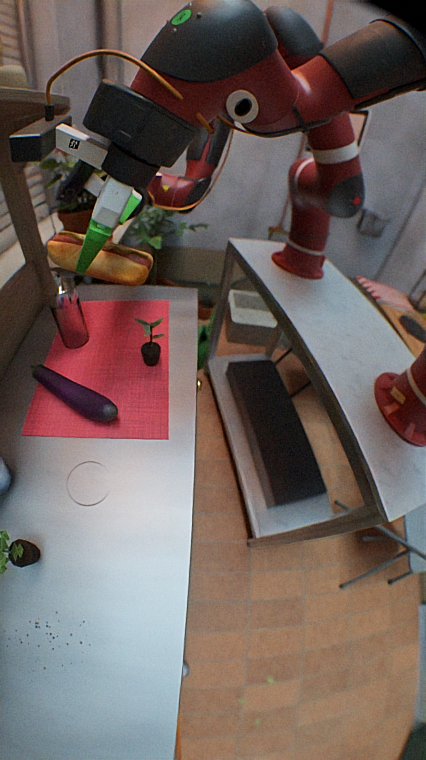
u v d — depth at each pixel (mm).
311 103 134
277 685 709
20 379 484
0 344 483
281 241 1429
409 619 784
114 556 323
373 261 1377
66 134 152
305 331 579
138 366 503
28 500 357
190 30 64
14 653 231
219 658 801
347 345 563
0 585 283
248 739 561
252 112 139
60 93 458
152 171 197
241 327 1640
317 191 435
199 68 91
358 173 333
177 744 513
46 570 304
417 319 925
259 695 689
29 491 365
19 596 279
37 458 396
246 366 1328
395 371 527
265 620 888
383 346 578
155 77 100
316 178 412
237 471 1167
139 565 318
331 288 722
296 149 903
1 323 474
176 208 464
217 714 648
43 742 157
